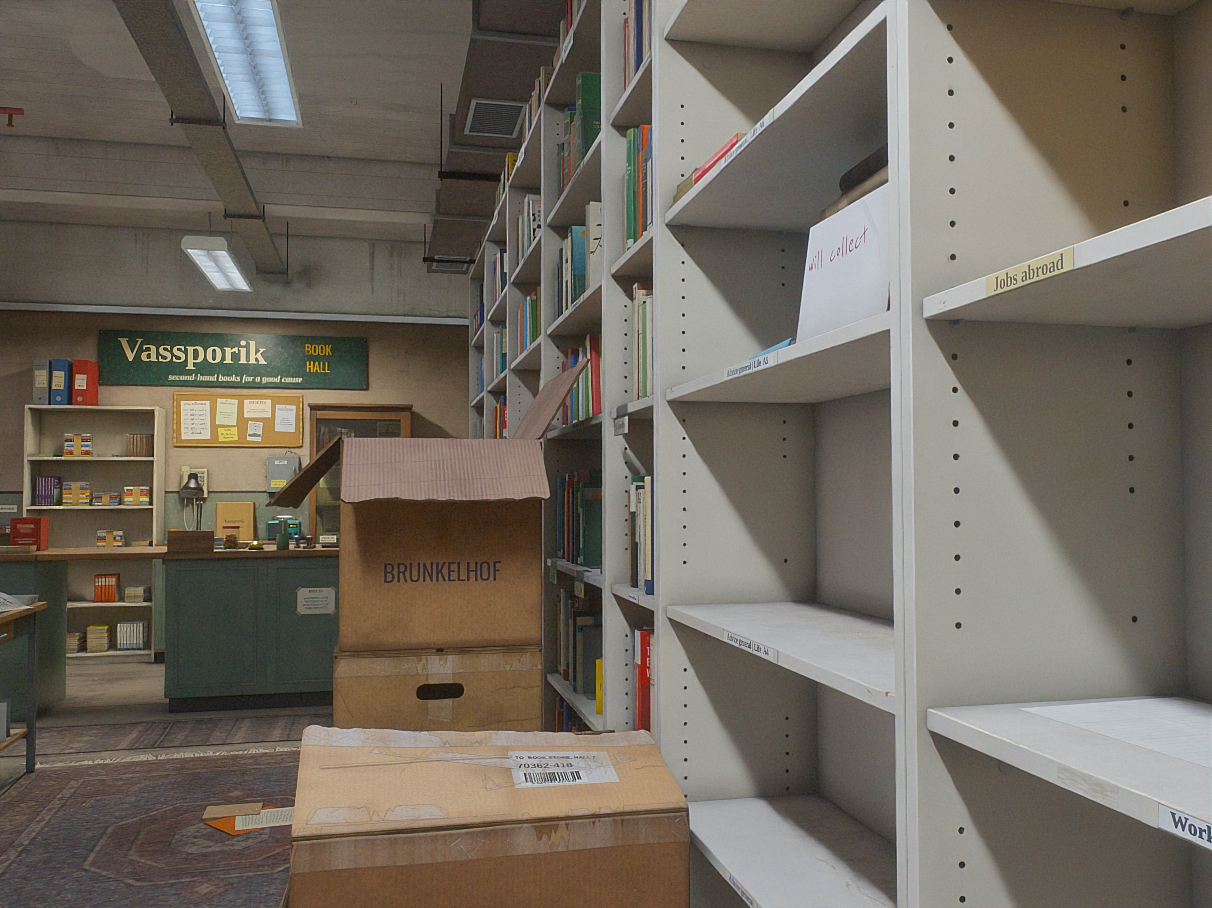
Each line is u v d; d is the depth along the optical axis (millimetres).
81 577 7661
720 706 1652
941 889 855
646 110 1981
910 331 867
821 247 1159
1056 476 893
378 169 6283
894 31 896
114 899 3109
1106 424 907
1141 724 793
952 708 855
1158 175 928
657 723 1648
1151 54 931
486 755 1478
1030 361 892
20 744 5029
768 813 1573
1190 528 914
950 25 887
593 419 2201
